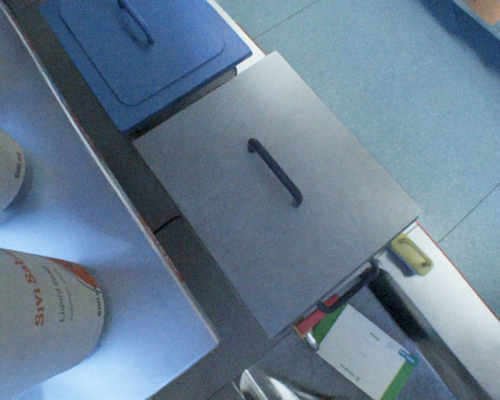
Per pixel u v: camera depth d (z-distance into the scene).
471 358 0.631
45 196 0.249
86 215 0.245
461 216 1.632
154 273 0.233
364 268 0.683
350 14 1.991
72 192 0.250
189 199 0.443
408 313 0.718
